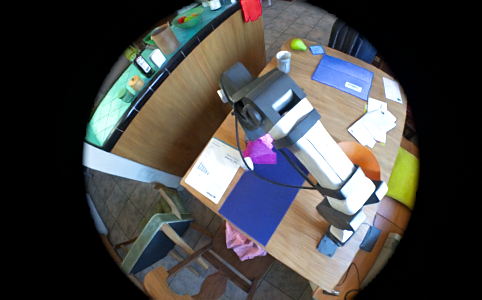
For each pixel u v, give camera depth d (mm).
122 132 748
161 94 854
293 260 567
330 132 689
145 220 1382
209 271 1273
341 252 544
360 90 720
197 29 852
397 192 742
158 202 1456
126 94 708
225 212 664
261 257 847
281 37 1959
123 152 819
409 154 782
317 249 555
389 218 775
